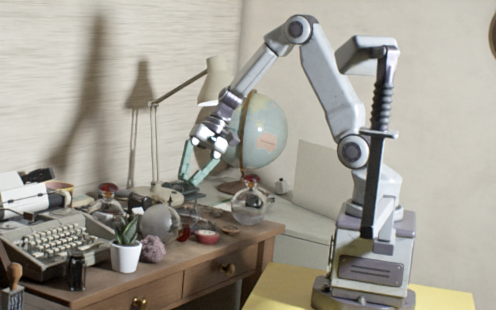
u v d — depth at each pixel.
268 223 2.503
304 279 2.202
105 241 2.094
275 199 2.894
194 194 2.838
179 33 2.856
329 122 2.004
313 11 3.000
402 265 1.894
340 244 1.922
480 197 2.735
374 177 1.516
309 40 2.017
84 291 1.836
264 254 2.468
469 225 2.761
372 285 1.915
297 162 2.834
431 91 2.795
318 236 2.490
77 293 1.821
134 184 2.782
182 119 2.946
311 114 3.033
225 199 2.836
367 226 1.528
